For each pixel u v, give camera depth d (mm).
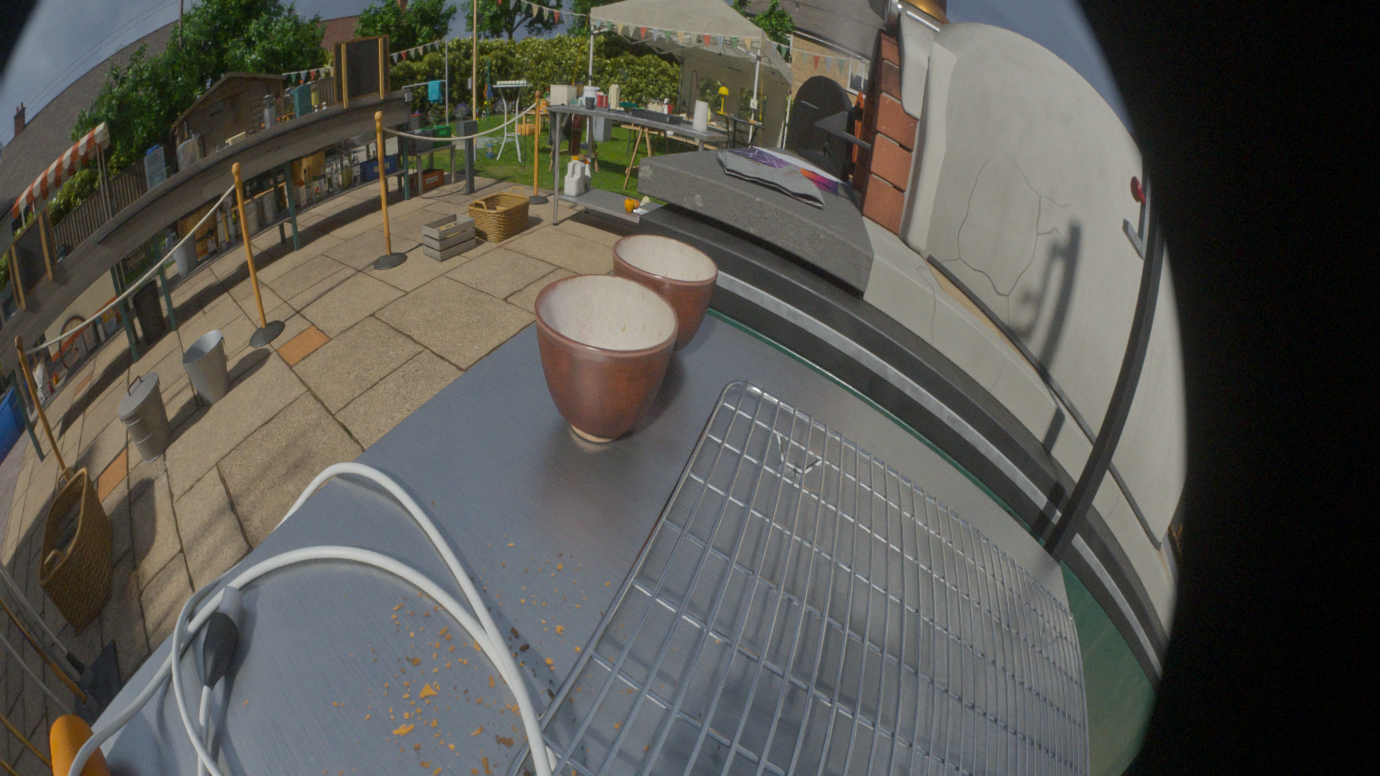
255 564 174
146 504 1297
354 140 4841
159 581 1071
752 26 4202
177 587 1079
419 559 188
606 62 11220
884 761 118
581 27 33644
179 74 5582
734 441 252
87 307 2138
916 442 265
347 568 181
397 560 187
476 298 2520
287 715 131
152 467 1453
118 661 799
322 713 135
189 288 3121
